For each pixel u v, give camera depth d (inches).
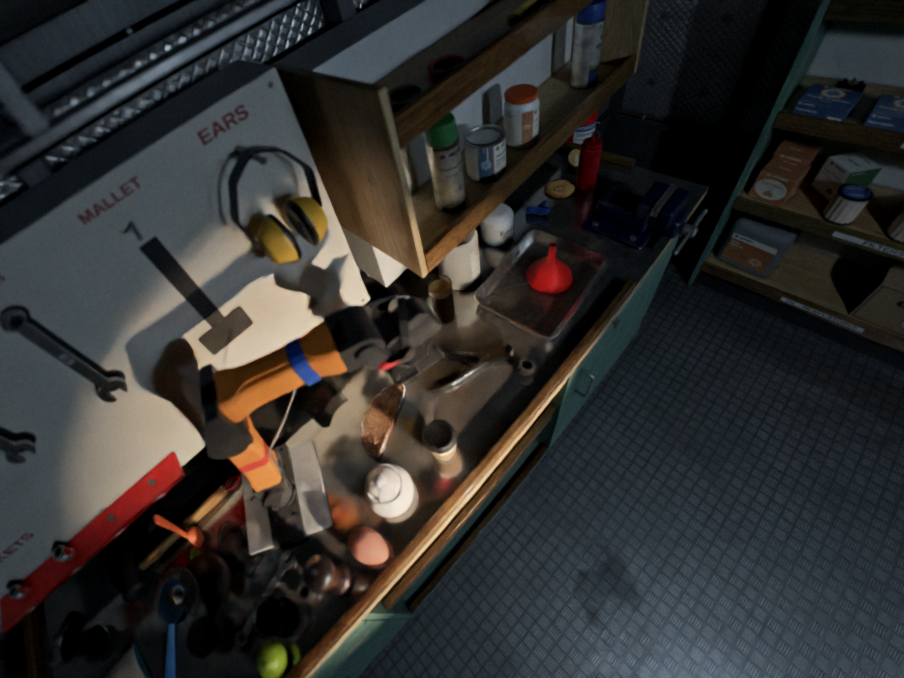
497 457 30.63
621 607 45.41
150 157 21.79
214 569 29.90
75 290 22.25
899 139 38.29
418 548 28.10
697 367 60.43
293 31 31.46
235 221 24.15
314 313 35.97
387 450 34.37
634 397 60.63
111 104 15.31
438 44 30.87
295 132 26.82
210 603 28.65
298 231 28.32
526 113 34.59
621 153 80.80
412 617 49.76
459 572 52.84
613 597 46.25
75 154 25.89
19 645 40.83
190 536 32.22
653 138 73.75
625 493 52.93
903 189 48.57
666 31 61.31
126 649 29.38
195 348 29.38
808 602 40.46
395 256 33.11
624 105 74.17
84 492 28.59
